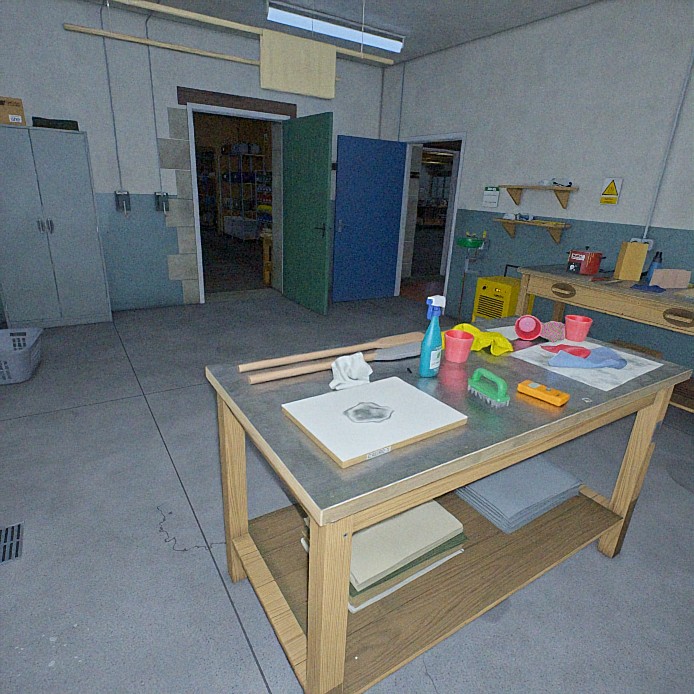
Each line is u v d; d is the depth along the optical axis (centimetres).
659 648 156.9
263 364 146.9
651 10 333.0
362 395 127.7
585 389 144.6
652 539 207.3
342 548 96.4
